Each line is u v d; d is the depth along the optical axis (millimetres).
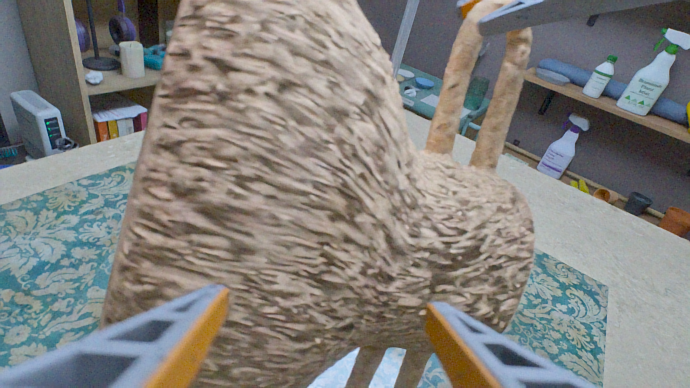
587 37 1332
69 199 476
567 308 512
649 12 1212
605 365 448
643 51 1256
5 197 456
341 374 368
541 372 65
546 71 1384
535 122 1535
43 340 332
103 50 1182
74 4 1080
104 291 384
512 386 59
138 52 1039
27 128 968
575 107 1433
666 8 1184
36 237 418
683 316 553
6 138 948
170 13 1323
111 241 437
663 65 1125
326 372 366
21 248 403
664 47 1221
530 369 65
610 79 1296
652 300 568
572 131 1381
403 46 886
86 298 373
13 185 475
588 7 167
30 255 398
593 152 1453
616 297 556
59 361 54
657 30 1216
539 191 780
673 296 588
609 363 452
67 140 943
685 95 1234
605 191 1396
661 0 160
